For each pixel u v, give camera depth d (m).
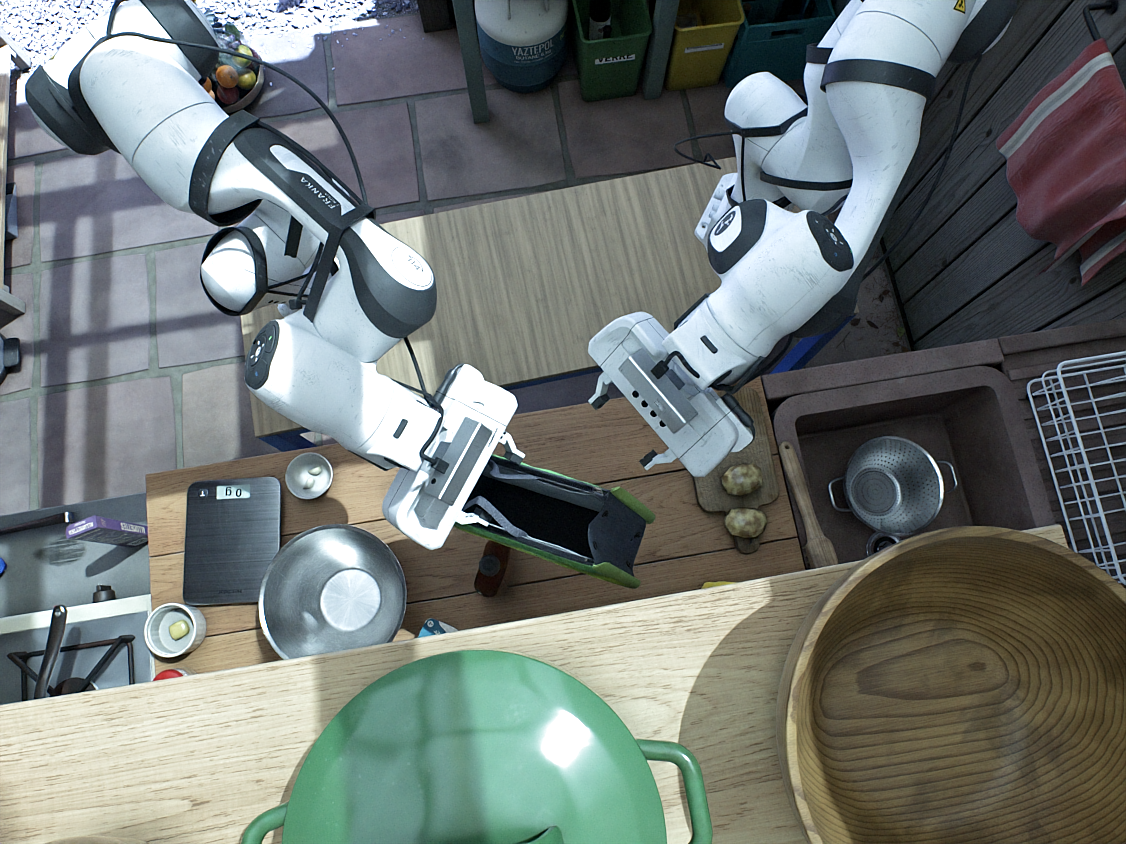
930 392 1.401
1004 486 1.419
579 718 0.445
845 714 0.540
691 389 0.810
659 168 2.515
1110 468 1.384
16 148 2.511
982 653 0.549
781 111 1.119
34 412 2.302
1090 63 1.386
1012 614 0.531
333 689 0.550
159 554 1.318
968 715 0.540
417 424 0.740
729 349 0.747
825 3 2.355
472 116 2.552
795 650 0.459
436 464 0.753
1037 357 1.438
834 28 0.994
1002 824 0.510
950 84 1.946
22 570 1.405
